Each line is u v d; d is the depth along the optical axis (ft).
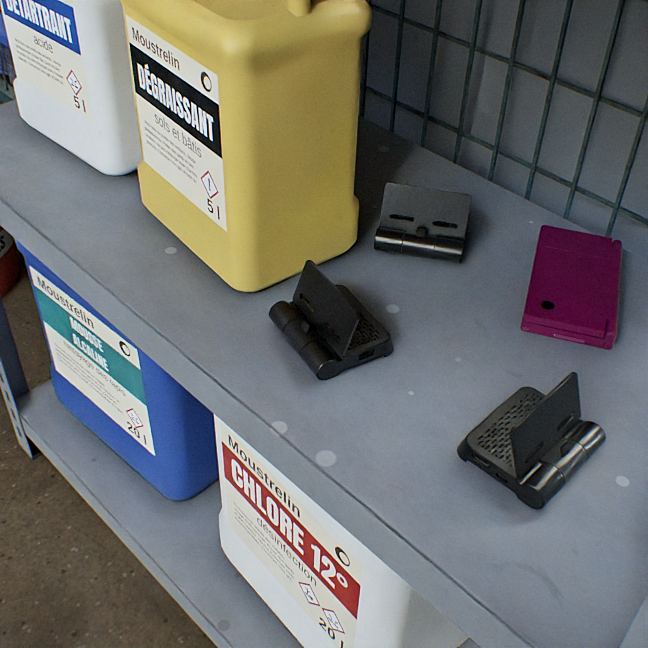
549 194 3.051
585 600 1.648
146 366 2.992
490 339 2.223
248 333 2.213
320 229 2.317
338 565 2.460
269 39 1.857
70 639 3.388
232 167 2.053
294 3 1.881
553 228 2.517
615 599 1.652
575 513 1.806
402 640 2.568
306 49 1.934
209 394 2.140
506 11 2.831
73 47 2.500
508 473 1.809
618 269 2.375
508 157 2.936
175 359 2.199
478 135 3.170
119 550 3.711
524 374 2.127
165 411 3.130
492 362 2.157
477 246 2.541
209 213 2.245
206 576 3.261
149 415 3.189
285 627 3.110
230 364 2.122
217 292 2.337
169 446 3.267
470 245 2.544
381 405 2.031
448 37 2.888
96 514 3.851
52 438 3.763
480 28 2.940
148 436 3.301
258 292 2.343
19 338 4.732
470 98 3.116
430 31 2.934
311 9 1.920
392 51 3.295
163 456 3.317
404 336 2.222
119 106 2.602
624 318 2.306
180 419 3.182
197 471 3.416
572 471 1.832
